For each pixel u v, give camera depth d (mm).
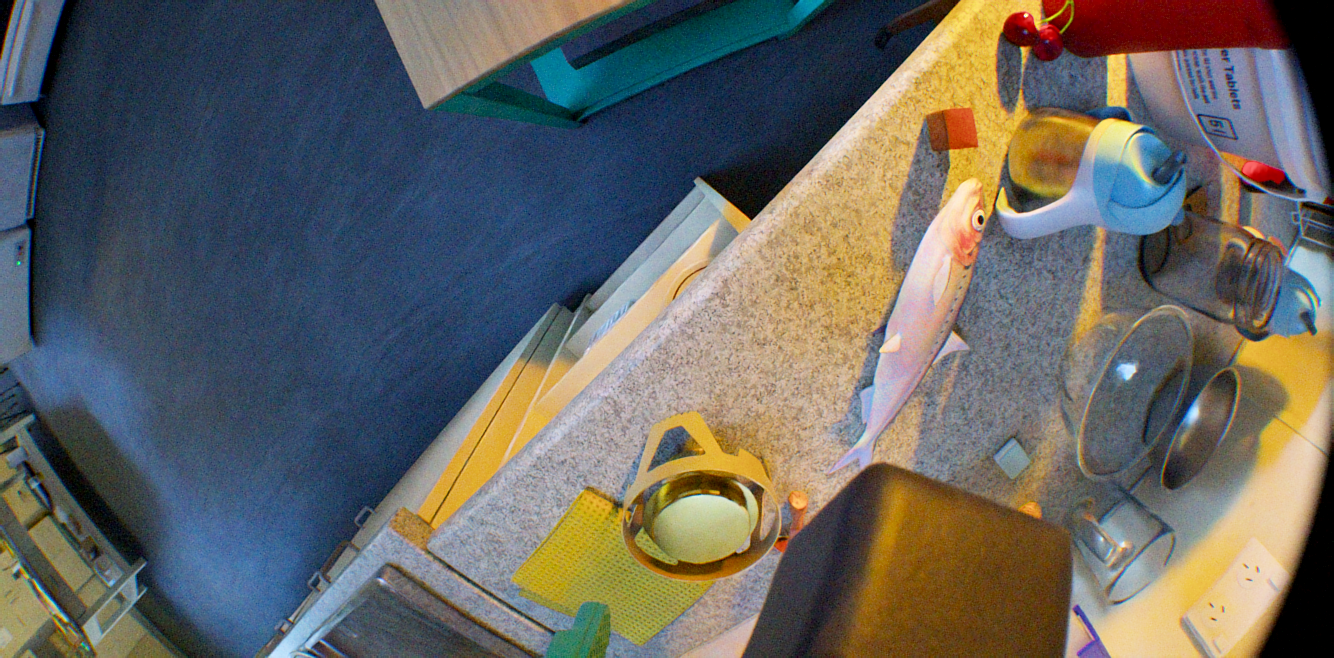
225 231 1356
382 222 1282
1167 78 176
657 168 1156
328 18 1096
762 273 313
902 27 839
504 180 1208
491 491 405
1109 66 218
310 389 1515
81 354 1748
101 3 1087
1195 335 266
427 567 452
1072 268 277
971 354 312
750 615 425
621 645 461
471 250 1280
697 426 331
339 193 1267
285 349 1475
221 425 1668
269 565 1981
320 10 1089
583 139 1153
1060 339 296
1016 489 346
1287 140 80
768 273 312
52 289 1641
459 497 539
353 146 1217
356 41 1115
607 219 1212
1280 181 144
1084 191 191
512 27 382
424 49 395
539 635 470
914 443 341
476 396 1108
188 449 1778
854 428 343
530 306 1313
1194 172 221
